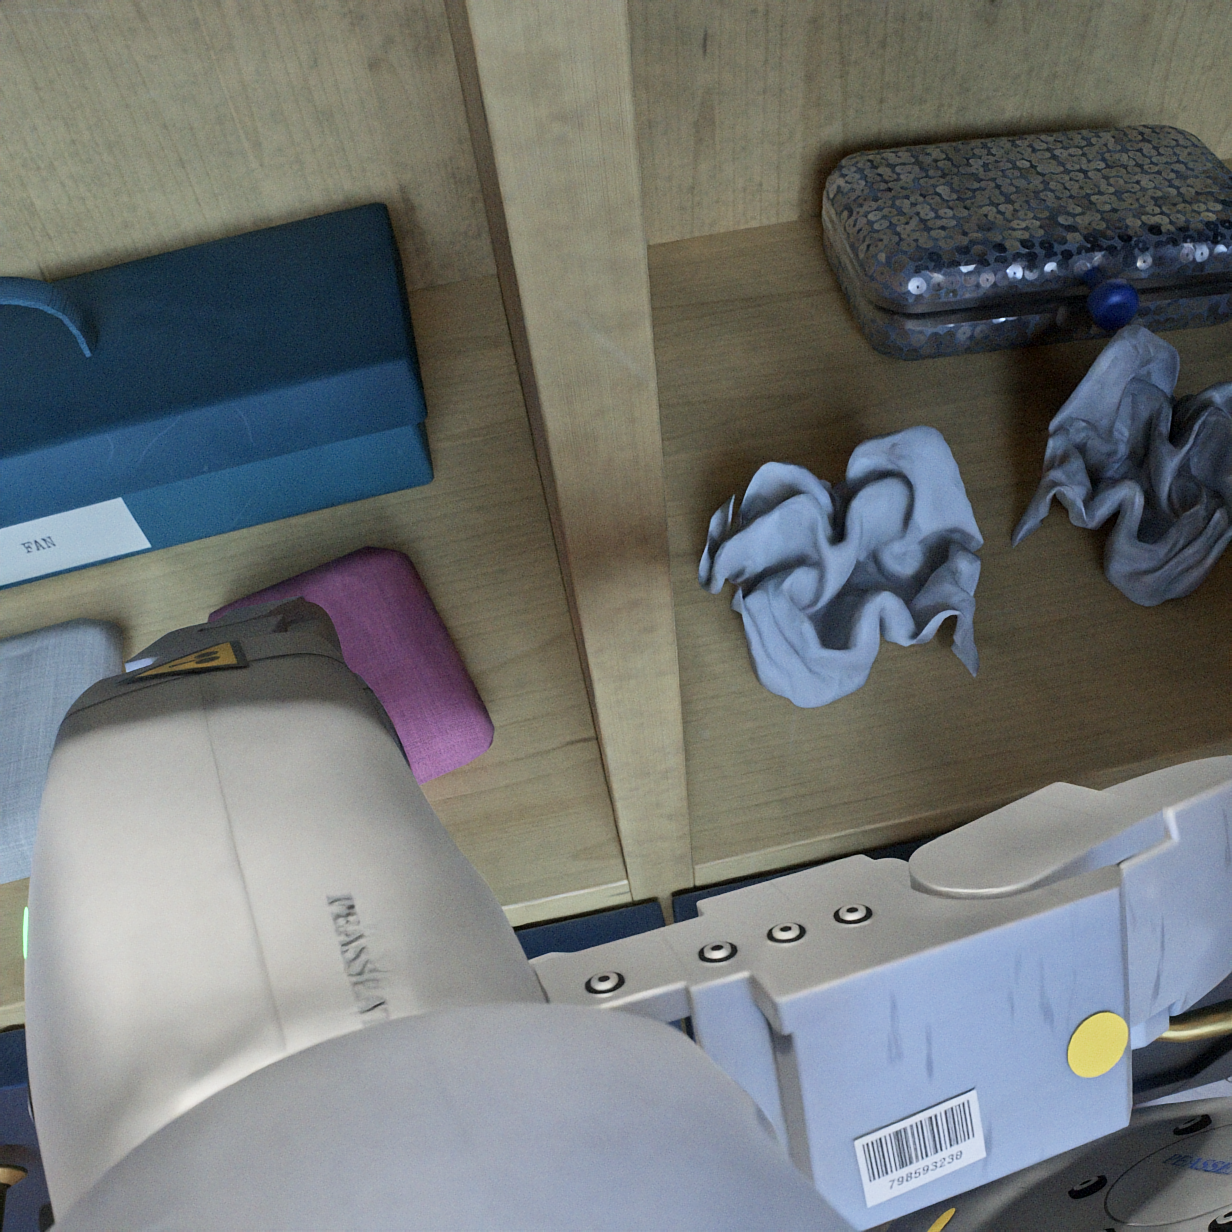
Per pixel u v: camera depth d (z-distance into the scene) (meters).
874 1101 0.087
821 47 0.406
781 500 0.330
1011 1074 0.090
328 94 0.384
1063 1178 0.187
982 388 0.391
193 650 0.142
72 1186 0.062
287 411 0.338
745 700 0.318
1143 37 0.423
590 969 0.094
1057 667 0.315
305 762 0.087
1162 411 0.328
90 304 0.373
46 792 0.088
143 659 0.143
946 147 0.411
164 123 0.379
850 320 0.421
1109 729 0.301
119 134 0.379
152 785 0.084
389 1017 0.066
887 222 0.380
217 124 0.384
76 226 0.403
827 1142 0.087
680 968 0.091
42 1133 0.069
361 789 0.086
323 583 0.330
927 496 0.306
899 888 0.098
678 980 0.089
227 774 0.085
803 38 0.401
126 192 0.397
